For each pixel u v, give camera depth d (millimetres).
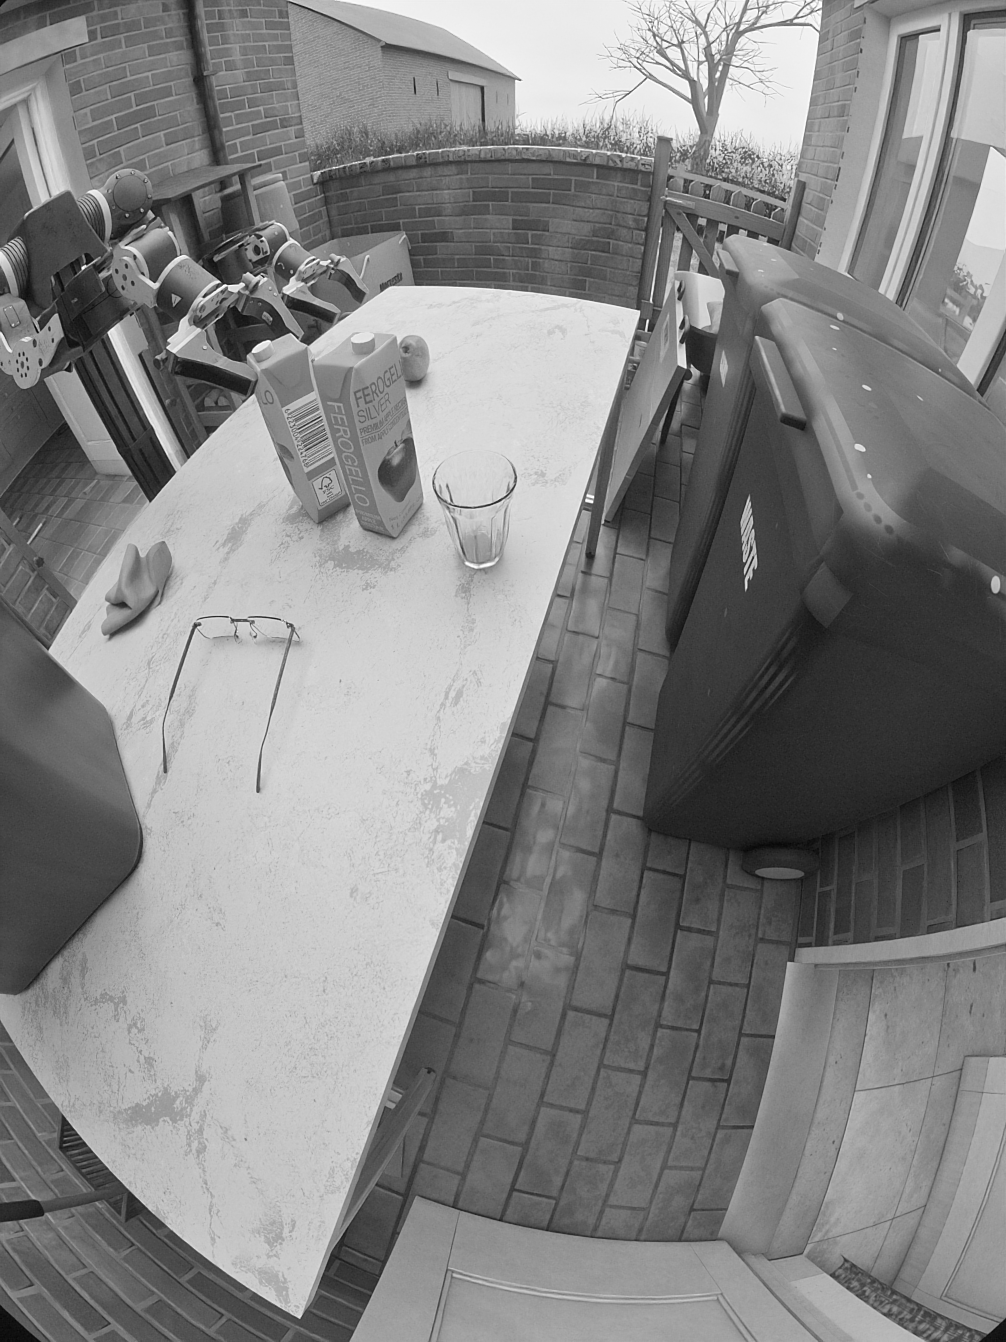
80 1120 159
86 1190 242
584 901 963
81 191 629
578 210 1700
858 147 757
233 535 494
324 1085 230
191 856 309
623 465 1453
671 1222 541
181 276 270
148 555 444
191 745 359
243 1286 269
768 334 413
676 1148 650
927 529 210
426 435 575
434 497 509
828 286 491
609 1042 799
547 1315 292
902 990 747
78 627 433
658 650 1288
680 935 910
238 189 1111
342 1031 253
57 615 1175
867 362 319
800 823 702
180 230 898
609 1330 249
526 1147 680
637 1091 735
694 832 924
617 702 1210
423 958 283
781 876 887
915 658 273
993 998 637
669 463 1734
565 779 1108
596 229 1760
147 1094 198
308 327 1792
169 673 397
